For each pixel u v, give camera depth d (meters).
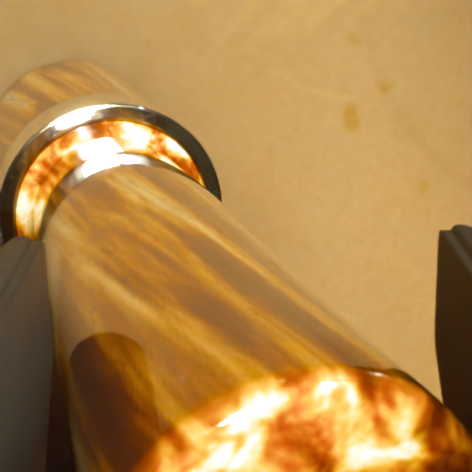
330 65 0.200
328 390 0.069
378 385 0.070
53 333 0.106
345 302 0.217
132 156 0.132
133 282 0.092
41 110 0.157
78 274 0.104
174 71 0.192
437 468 0.073
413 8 0.201
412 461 0.072
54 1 0.182
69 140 0.144
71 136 0.143
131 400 0.075
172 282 0.089
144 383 0.075
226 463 0.068
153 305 0.086
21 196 0.144
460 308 0.087
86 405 0.083
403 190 0.213
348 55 0.200
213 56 0.193
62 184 0.132
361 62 0.201
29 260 0.088
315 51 0.198
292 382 0.068
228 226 0.105
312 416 0.069
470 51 0.207
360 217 0.212
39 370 0.090
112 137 0.145
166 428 0.068
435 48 0.205
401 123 0.208
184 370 0.073
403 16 0.201
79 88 0.161
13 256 0.088
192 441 0.067
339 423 0.070
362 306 0.219
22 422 0.083
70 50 0.186
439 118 0.210
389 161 0.210
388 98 0.205
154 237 0.100
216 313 0.080
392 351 0.225
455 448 0.073
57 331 0.103
